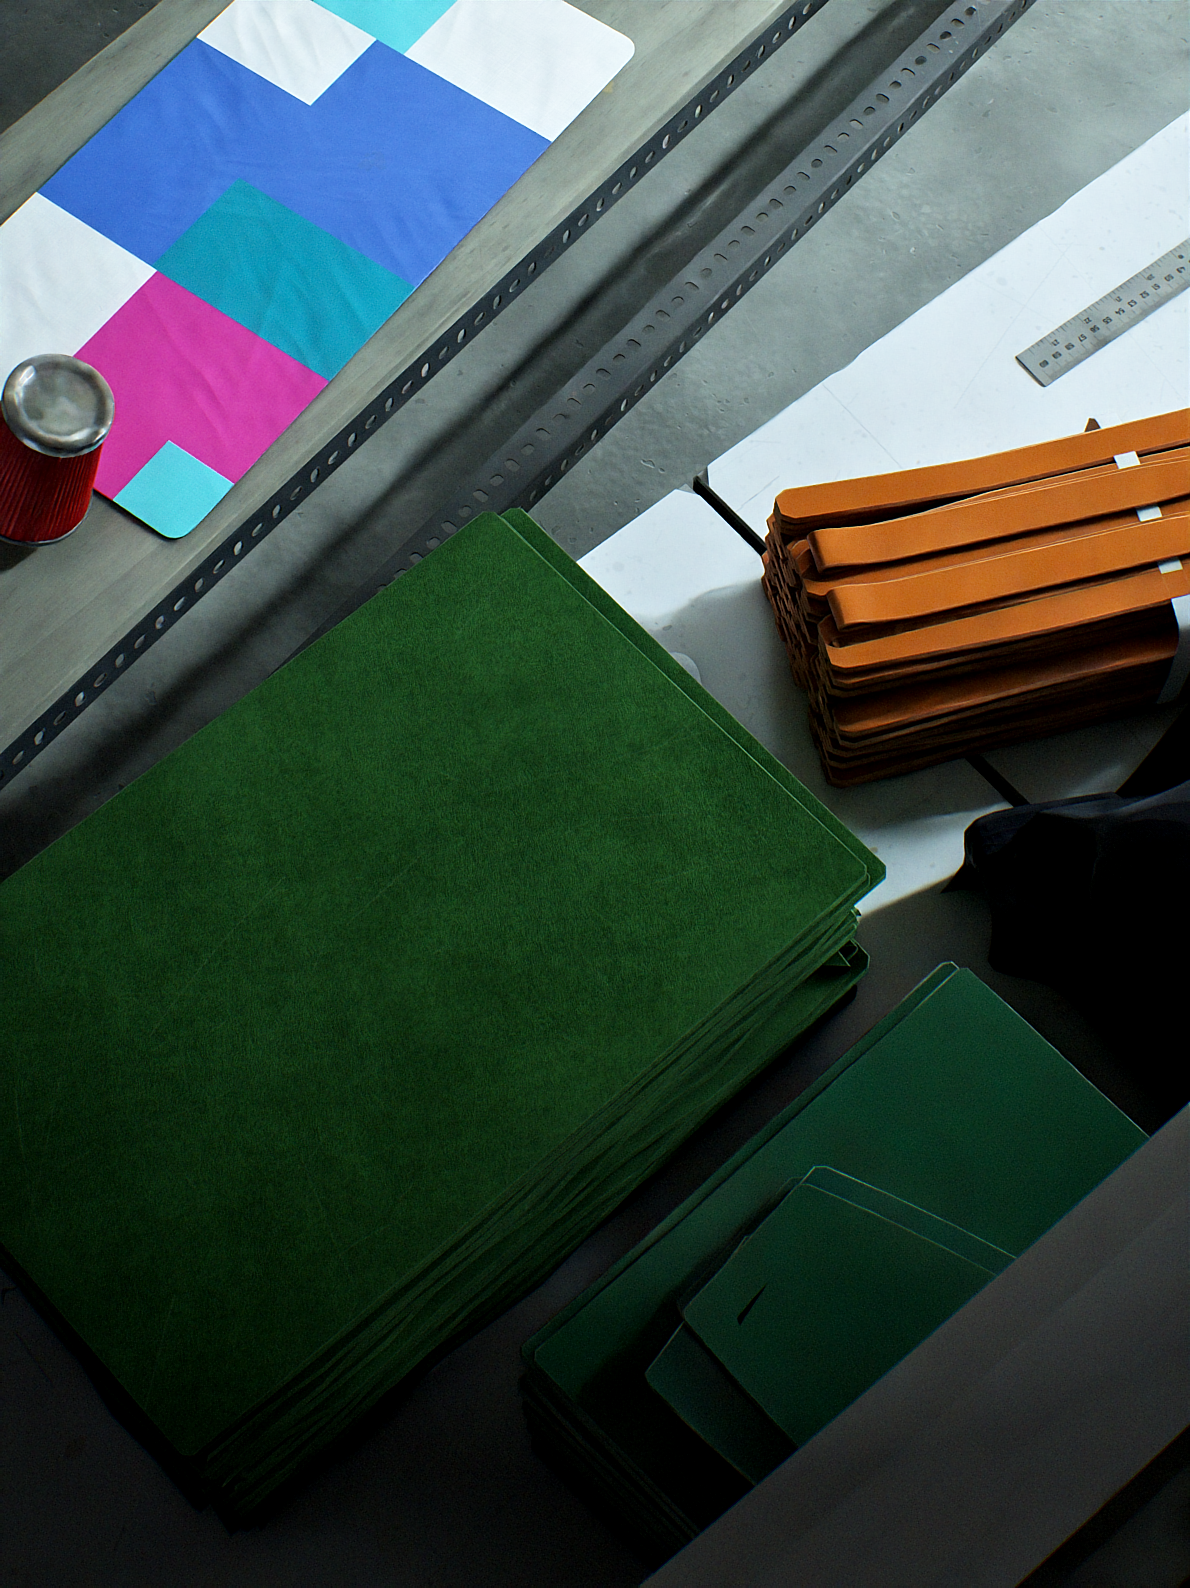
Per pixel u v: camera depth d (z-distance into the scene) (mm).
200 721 2390
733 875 1325
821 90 2776
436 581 1409
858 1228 1237
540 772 1352
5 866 2311
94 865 1320
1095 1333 322
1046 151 2741
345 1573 1300
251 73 2181
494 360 2596
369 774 1350
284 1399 1196
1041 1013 1466
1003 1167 1279
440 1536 1311
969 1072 1304
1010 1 2674
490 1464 1331
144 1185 1235
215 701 2400
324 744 1358
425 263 2087
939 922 1494
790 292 2644
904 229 2686
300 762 1352
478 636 1392
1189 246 1739
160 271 2078
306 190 2121
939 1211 1267
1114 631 1498
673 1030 1282
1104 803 1464
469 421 2560
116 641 1927
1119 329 1704
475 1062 1271
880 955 1483
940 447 1657
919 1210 1242
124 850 1325
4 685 1892
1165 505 1525
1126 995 1423
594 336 2613
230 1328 1200
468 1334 1338
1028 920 1407
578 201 2136
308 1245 1222
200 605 2451
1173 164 1775
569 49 2200
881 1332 1203
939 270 2661
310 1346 1197
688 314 2470
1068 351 1694
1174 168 1773
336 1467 1328
